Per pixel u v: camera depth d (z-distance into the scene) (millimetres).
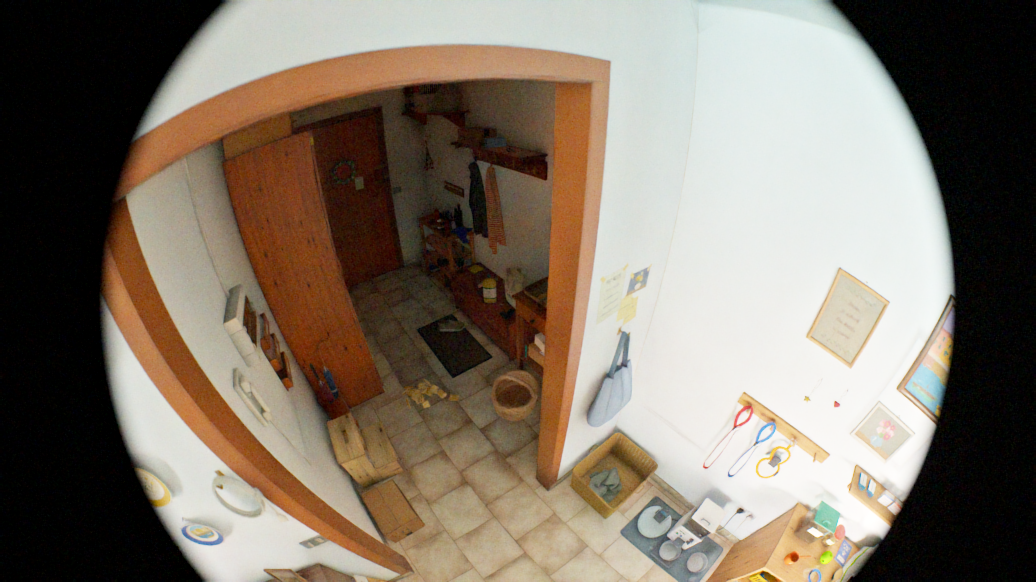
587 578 1515
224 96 259
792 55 600
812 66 562
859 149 564
